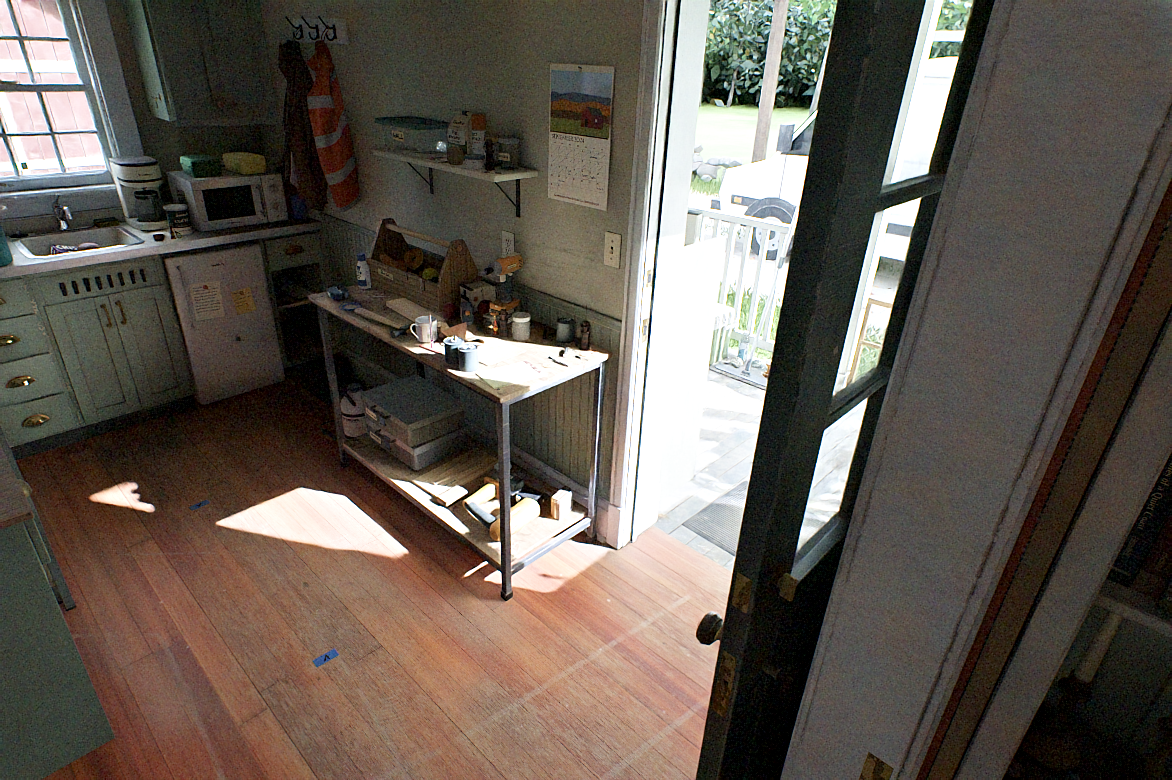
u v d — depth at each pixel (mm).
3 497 1571
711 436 3487
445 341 2186
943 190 610
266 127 3780
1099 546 696
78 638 2192
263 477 3031
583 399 2563
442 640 2229
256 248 3449
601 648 2220
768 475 818
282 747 1875
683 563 2605
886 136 690
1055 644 757
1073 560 717
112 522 2718
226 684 2052
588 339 2327
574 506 2682
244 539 2650
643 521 2729
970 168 581
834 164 648
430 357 2237
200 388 3484
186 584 2422
